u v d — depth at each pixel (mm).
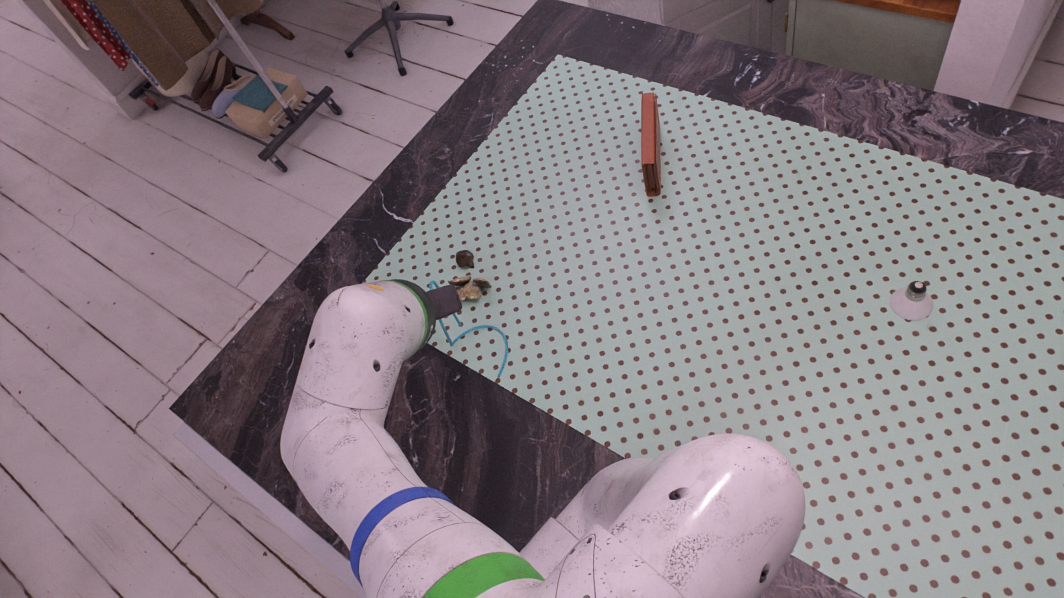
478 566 509
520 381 1235
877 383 1092
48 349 2723
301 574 2020
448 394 1257
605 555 452
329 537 1168
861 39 1592
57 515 2315
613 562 446
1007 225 1180
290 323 1426
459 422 1224
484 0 3258
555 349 1253
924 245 1195
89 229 3045
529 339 1275
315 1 3582
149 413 2452
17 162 3438
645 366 1196
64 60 3848
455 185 1518
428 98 2986
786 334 1168
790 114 1413
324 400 733
